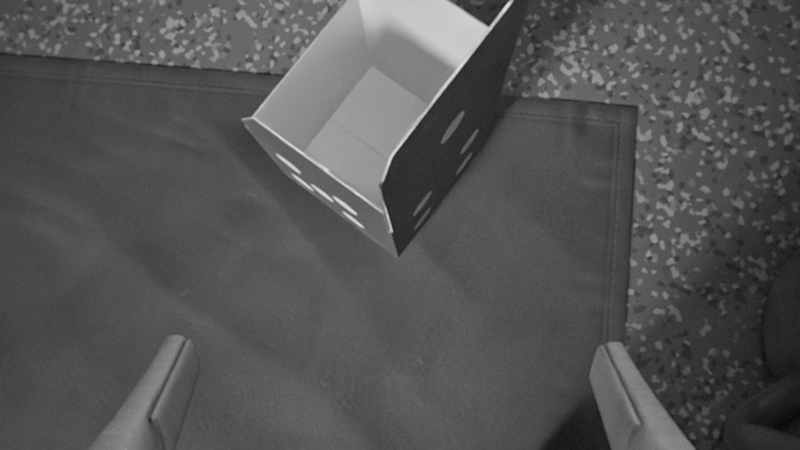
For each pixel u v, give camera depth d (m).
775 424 0.172
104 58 0.228
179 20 0.229
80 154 0.222
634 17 0.223
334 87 0.205
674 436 0.083
